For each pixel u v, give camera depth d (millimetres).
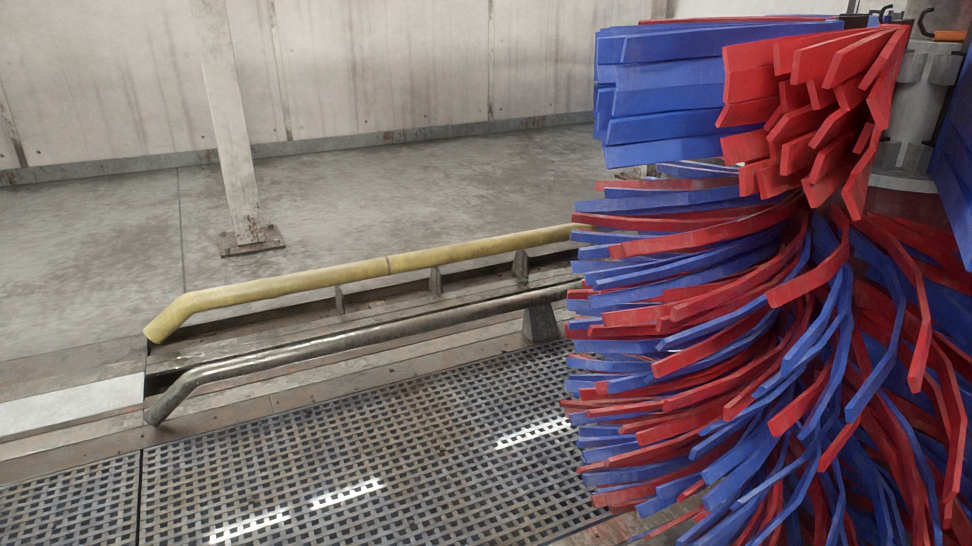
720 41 608
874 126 539
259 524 1106
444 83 3593
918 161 607
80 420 1347
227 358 1577
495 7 3545
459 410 1379
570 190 2800
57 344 1628
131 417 1356
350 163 3215
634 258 958
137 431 1316
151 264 2083
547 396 1423
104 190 2812
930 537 545
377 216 2499
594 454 739
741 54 540
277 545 1059
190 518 1115
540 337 1635
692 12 1501
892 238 576
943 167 546
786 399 632
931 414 646
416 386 1460
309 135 3384
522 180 2939
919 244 582
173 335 1708
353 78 3363
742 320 635
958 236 452
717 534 602
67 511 1119
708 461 778
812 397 527
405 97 3527
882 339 635
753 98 551
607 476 786
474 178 2970
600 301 699
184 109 3073
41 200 2687
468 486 1173
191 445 1275
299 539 1063
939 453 661
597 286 665
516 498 1146
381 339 1464
